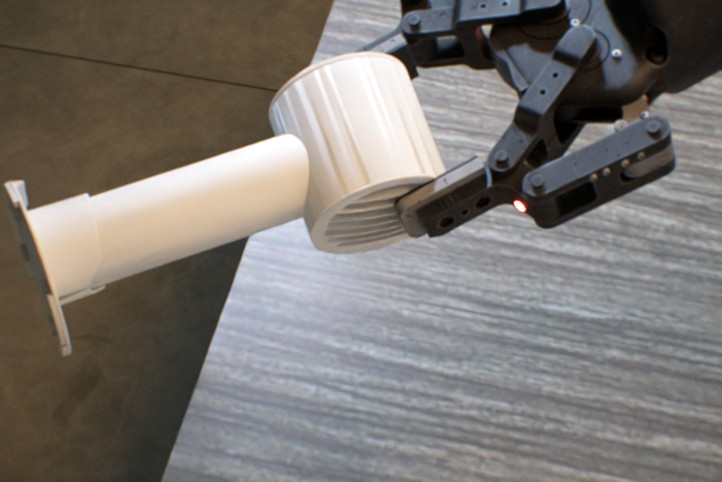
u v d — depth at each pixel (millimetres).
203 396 811
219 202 555
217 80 2127
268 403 808
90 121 2071
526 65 577
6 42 2174
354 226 572
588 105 565
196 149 2039
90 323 1845
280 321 845
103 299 1869
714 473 783
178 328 1841
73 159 2024
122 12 2219
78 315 1852
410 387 816
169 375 1795
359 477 779
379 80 572
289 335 838
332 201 555
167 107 2091
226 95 2107
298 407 807
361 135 558
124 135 2054
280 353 830
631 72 561
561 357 830
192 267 1904
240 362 826
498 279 866
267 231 888
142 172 2010
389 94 571
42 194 1982
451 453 789
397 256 876
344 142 558
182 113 2083
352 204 563
